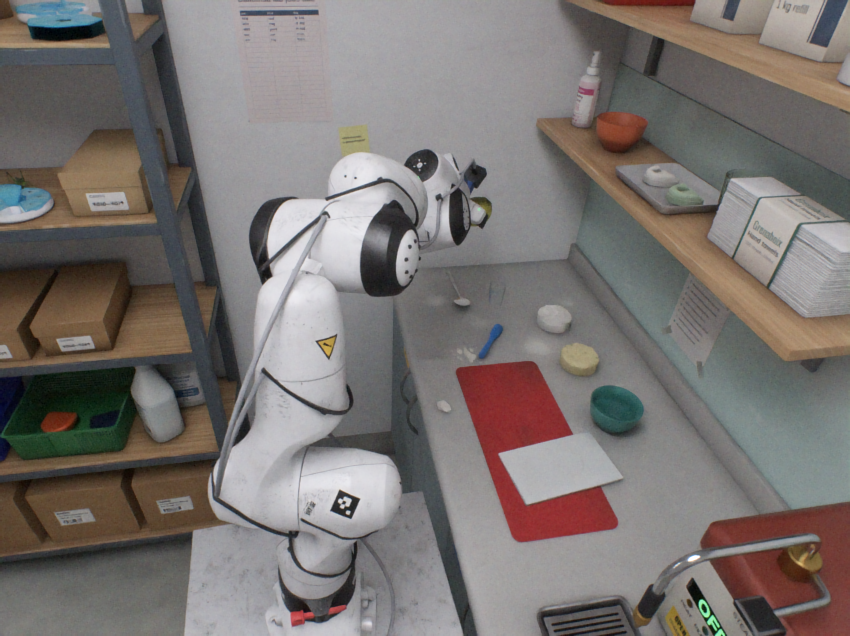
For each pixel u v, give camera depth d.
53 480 1.677
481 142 1.538
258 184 1.503
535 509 1.066
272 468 0.672
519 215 1.699
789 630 0.645
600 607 0.913
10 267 1.526
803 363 0.955
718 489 1.121
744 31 0.890
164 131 1.381
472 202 1.180
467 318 1.552
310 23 1.292
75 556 1.883
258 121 1.404
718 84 1.127
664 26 0.933
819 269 0.756
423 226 1.013
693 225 1.007
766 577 0.694
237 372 1.832
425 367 1.384
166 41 1.226
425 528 1.075
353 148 1.485
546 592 0.942
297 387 0.627
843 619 0.655
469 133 1.517
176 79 1.288
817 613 0.660
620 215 1.516
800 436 0.988
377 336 1.892
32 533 1.726
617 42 1.437
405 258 0.640
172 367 1.644
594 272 1.654
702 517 1.068
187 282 1.262
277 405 0.640
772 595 0.676
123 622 1.719
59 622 1.713
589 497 1.091
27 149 1.353
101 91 1.305
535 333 1.507
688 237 0.970
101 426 1.630
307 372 0.623
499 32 1.374
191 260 1.605
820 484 0.955
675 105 1.255
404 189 0.723
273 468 0.672
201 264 1.567
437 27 1.344
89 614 1.735
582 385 1.350
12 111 1.299
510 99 1.479
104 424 1.637
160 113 1.355
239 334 1.790
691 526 1.052
